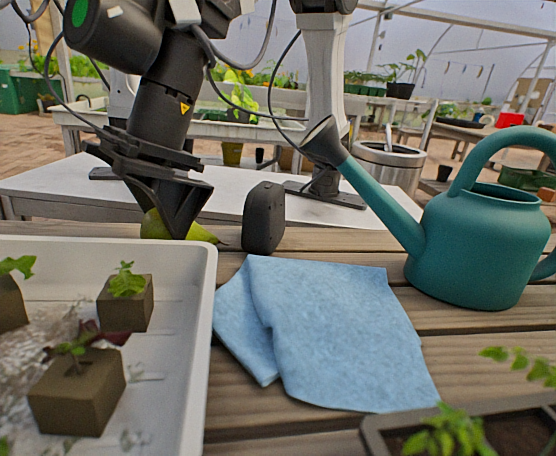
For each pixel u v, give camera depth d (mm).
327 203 667
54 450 182
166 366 241
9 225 413
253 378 241
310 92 562
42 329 258
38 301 290
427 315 333
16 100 5309
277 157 2113
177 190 331
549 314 357
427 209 358
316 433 209
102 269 311
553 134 311
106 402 193
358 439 208
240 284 332
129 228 440
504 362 283
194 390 174
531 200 345
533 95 8301
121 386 212
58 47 1635
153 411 209
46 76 581
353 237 488
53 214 587
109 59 256
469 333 328
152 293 287
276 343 244
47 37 1555
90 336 192
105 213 581
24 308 256
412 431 170
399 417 172
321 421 221
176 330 275
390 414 173
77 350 180
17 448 180
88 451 183
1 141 3741
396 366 261
